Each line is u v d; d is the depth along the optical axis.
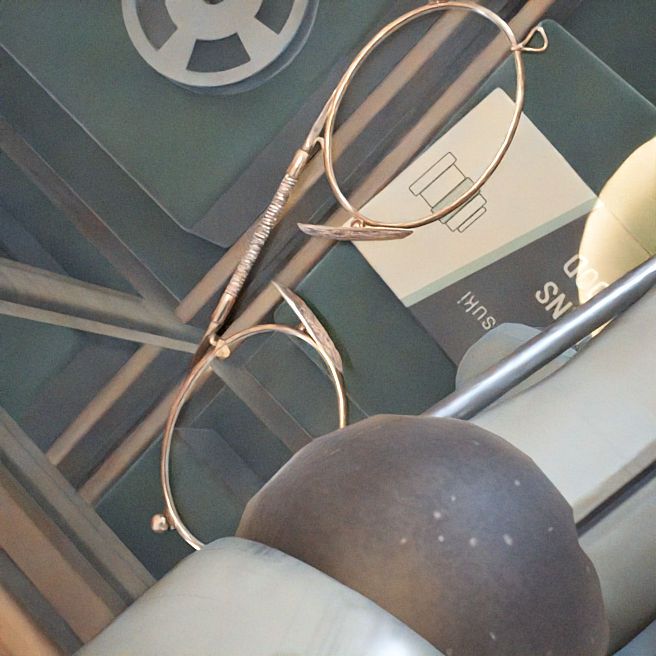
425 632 0.066
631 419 0.079
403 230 0.212
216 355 0.221
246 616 0.064
